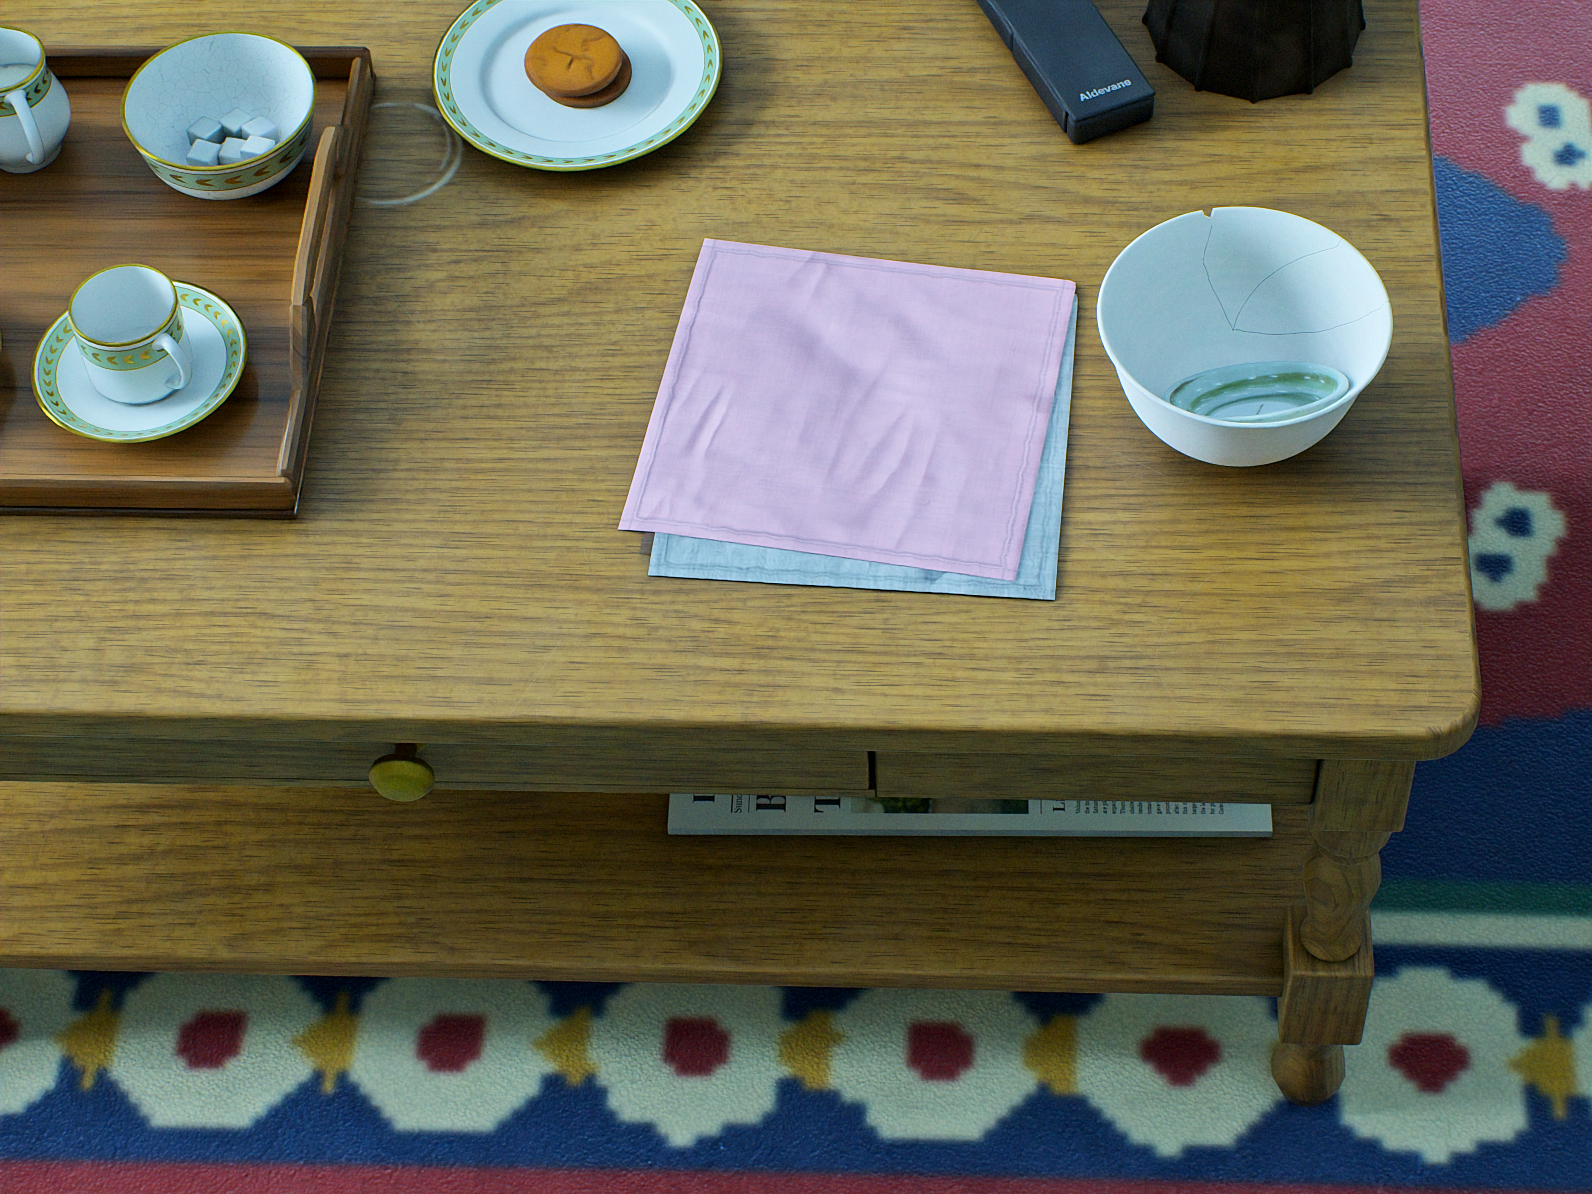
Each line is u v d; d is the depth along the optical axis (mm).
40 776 1766
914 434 1732
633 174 1860
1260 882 1923
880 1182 1971
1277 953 1894
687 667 1651
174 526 1720
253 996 2067
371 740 1658
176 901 1946
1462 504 1695
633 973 1912
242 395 1764
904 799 1960
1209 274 1731
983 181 1845
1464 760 2136
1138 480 1711
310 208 1766
